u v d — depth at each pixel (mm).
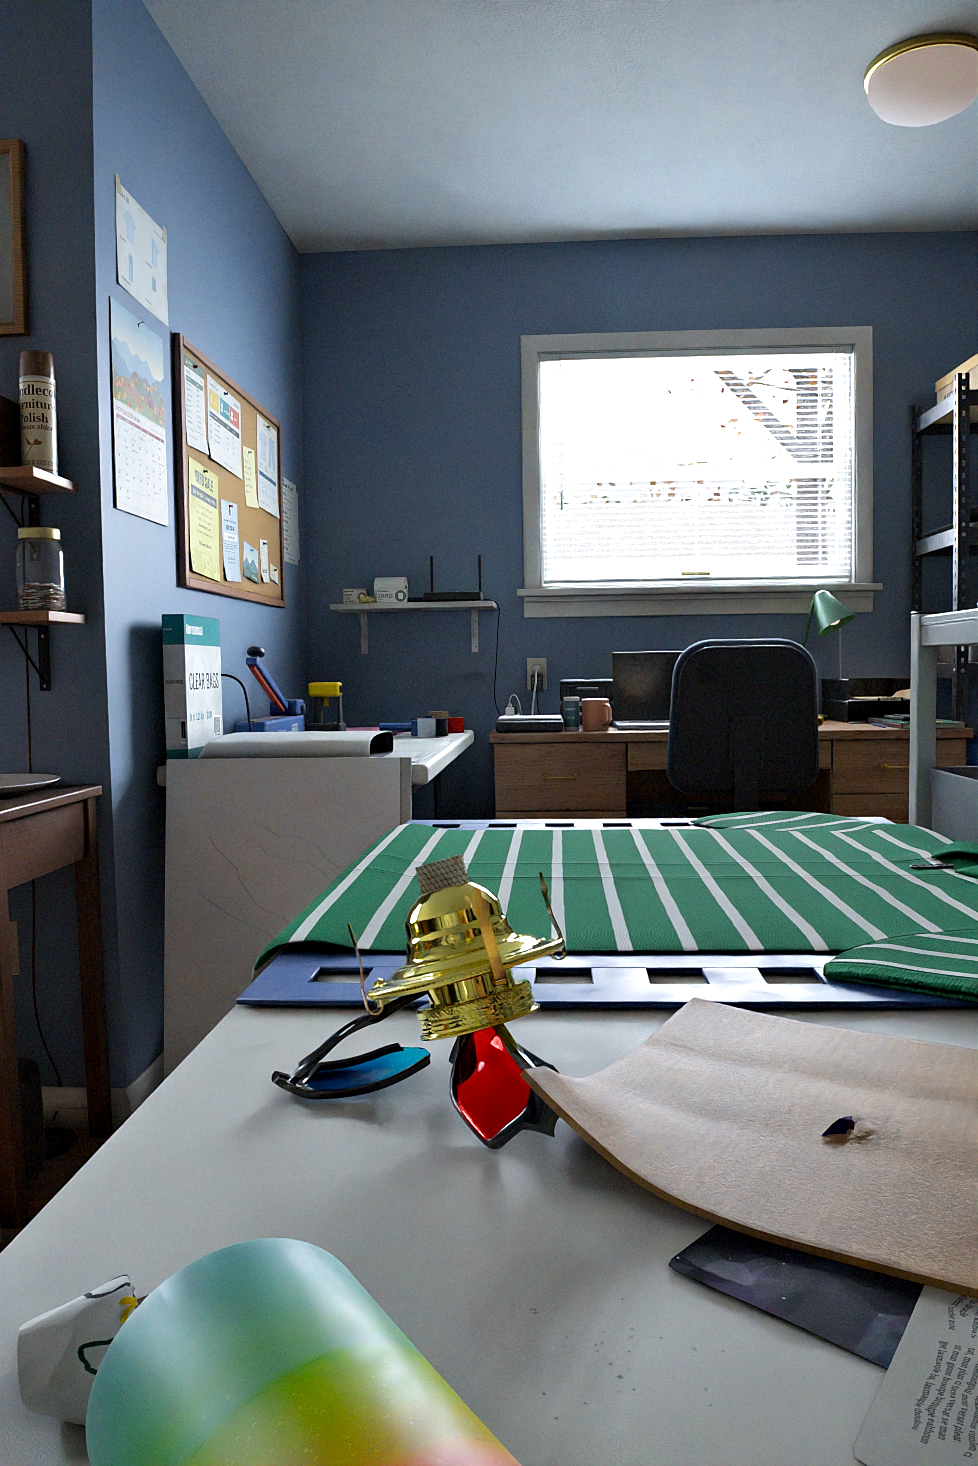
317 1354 189
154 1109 457
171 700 2208
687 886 864
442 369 3573
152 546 2250
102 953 2030
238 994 2125
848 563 3560
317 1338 194
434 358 3572
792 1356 284
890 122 2553
